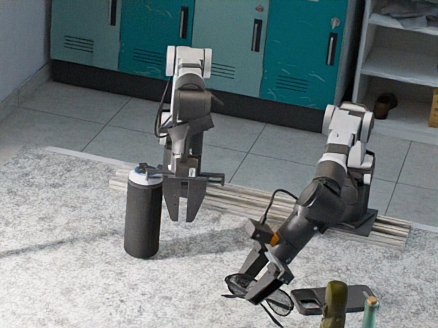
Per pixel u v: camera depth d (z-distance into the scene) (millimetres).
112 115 5278
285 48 5133
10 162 2993
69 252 2645
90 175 2969
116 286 2541
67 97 5405
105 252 2657
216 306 2507
